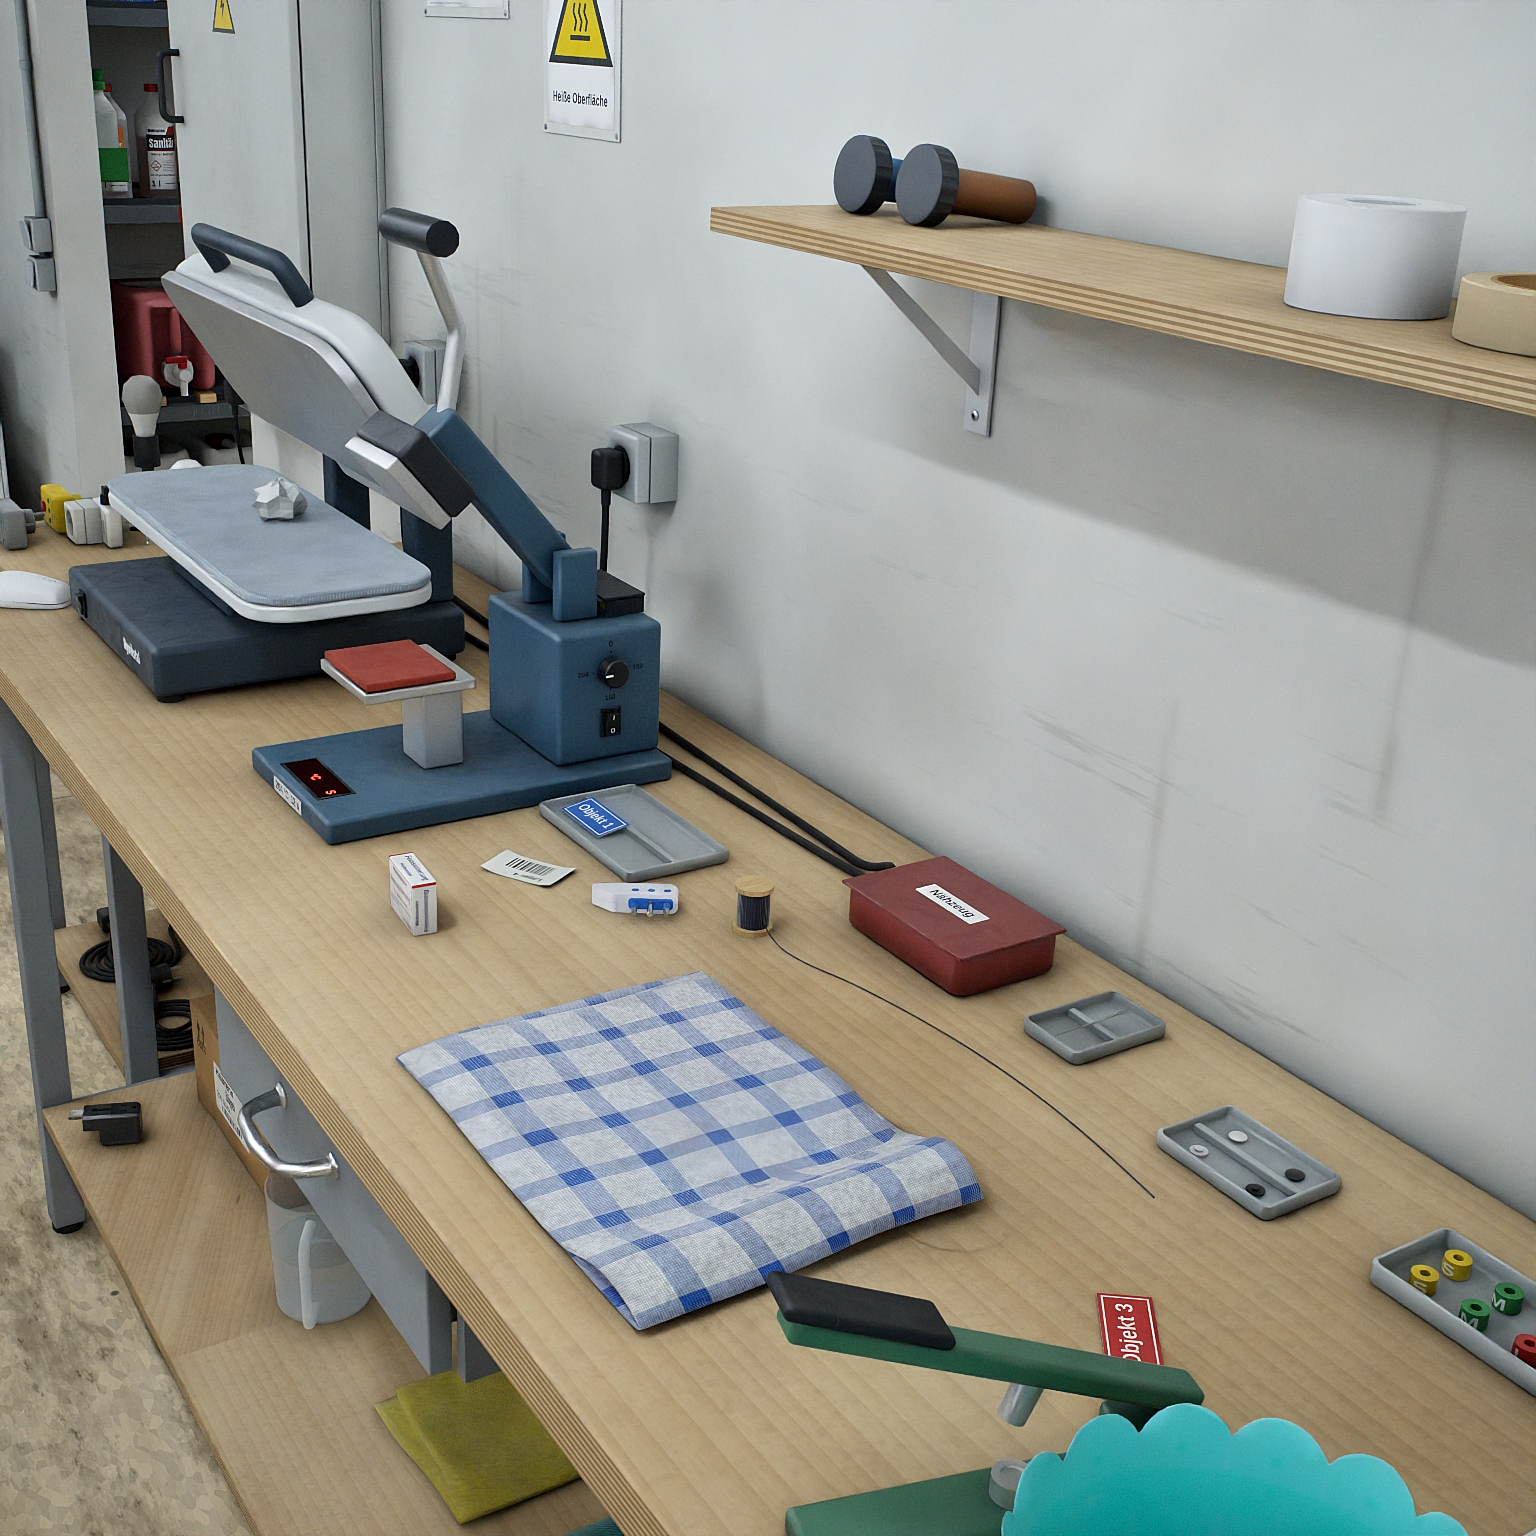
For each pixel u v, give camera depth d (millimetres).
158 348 4509
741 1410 991
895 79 1540
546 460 2195
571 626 1729
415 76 2319
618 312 1992
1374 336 967
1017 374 1475
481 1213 1141
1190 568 1354
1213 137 1268
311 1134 1417
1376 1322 1083
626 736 1777
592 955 1456
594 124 1962
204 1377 1990
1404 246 1010
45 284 4004
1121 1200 1184
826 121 1628
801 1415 990
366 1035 1329
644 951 1466
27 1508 2075
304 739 1846
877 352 1623
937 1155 1163
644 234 1920
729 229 1420
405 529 2052
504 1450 1895
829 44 1606
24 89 3882
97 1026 2811
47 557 2731
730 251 1790
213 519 2077
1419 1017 1248
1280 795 1318
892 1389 1012
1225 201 1268
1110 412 1395
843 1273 1103
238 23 2464
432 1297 1256
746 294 1780
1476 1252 1129
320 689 1979
